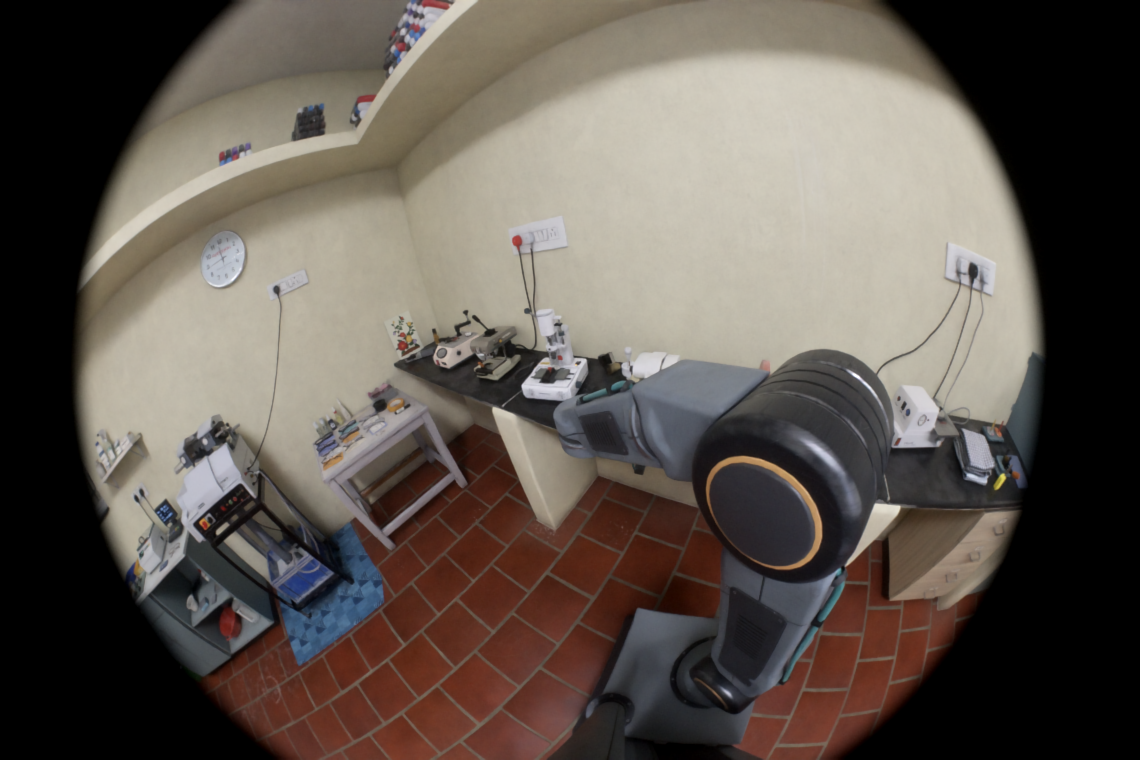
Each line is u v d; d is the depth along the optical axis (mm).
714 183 618
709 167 601
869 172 294
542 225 1027
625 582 981
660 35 408
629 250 888
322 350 1283
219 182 367
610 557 1113
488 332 1174
